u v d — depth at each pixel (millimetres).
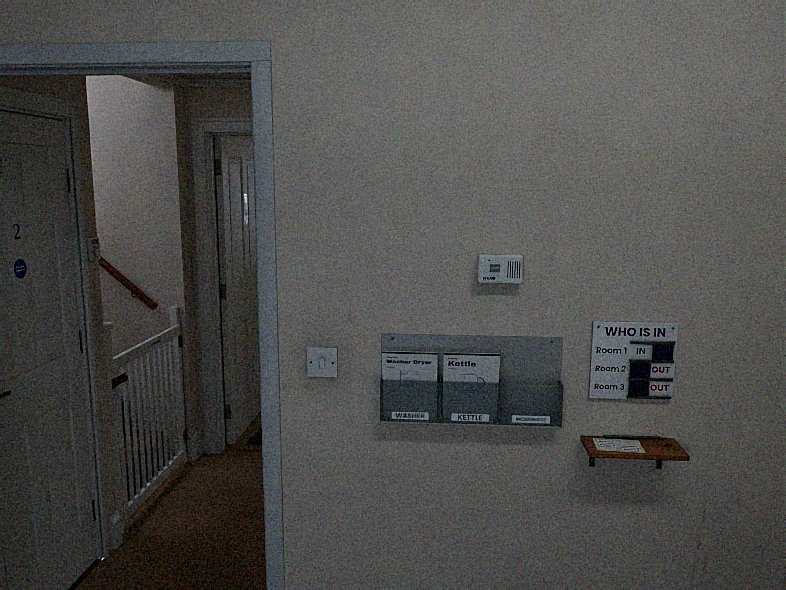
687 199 1688
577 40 1646
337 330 1821
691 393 1771
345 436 1871
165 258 3983
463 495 1872
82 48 1735
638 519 1842
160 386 3781
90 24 1737
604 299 1748
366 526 1912
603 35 1640
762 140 1650
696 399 1772
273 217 1769
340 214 1767
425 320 1796
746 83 1631
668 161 1677
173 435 4172
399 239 1765
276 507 1910
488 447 1842
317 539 1931
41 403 2638
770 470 1788
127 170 3912
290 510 1923
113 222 3972
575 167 1698
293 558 1948
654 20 1624
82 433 2943
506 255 1714
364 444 1870
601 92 1662
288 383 1858
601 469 1826
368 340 1819
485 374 1755
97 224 3982
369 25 1681
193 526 3393
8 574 2462
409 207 1749
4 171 2393
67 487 2842
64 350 2812
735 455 1789
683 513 1828
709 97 1644
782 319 1719
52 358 2727
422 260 1770
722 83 1636
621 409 1793
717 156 1665
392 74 1696
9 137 2417
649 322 1738
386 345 1813
